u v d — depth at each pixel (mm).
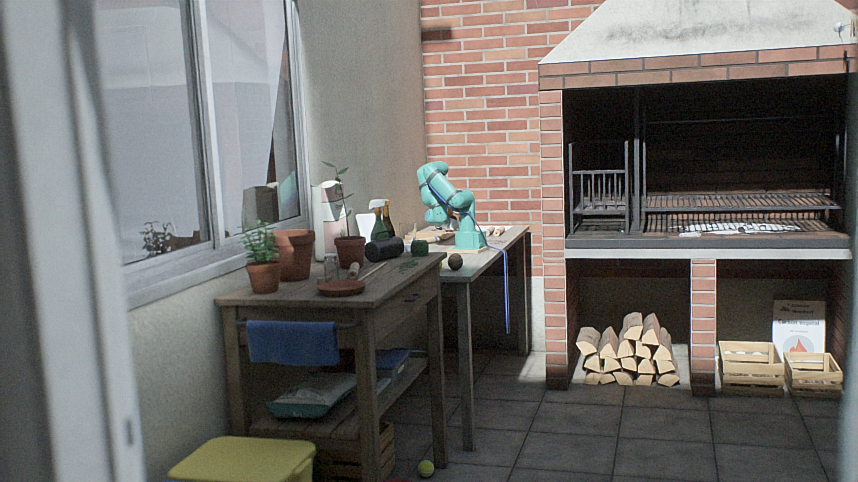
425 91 5071
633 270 4904
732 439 3669
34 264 1037
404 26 4708
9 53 1000
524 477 3378
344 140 3835
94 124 1144
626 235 4286
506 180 5022
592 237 4274
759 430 3756
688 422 3883
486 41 4925
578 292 4925
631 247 4169
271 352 2610
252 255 2740
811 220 4524
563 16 4786
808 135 4486
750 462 3430
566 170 4376
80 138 1106
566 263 4349
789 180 4547
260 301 2663
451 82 5019
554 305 4326
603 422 3926
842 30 3803
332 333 2542
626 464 3458
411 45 4835
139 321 2352
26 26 1026
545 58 4155
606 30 4124
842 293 4254
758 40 3895
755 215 4619
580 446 3660
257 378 3021
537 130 4928
